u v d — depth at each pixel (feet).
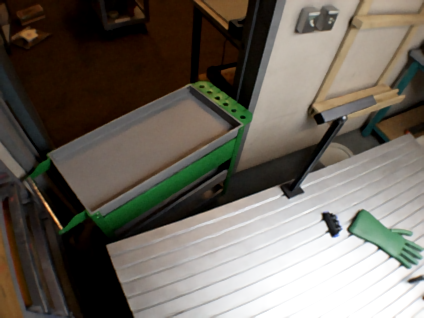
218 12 5.198
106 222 3.485
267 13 3.285
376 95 5.504
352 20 3.848
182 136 4.126
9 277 2.021
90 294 4.432
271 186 6.449
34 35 9.308
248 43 3.840
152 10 10.846
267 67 4.029
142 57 8.905
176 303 2.473
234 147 4.460
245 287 2.604
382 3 3.787
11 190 3.155
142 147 3.964
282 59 4.014
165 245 2.800
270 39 3.530
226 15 5.145
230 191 6.305
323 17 3.490
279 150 6.604
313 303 2.567
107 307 4.688
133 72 8.439
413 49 5.380
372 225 2.992
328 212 3.056
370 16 3.794
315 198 3.230
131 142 4.001
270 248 2.853
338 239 2.947
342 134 7.548
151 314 2.393
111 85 8.046
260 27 3.522
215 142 3.911
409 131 6.882
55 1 11.264
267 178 6.566
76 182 3.565
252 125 5.180
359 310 2.491
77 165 3.715
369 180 3.427
